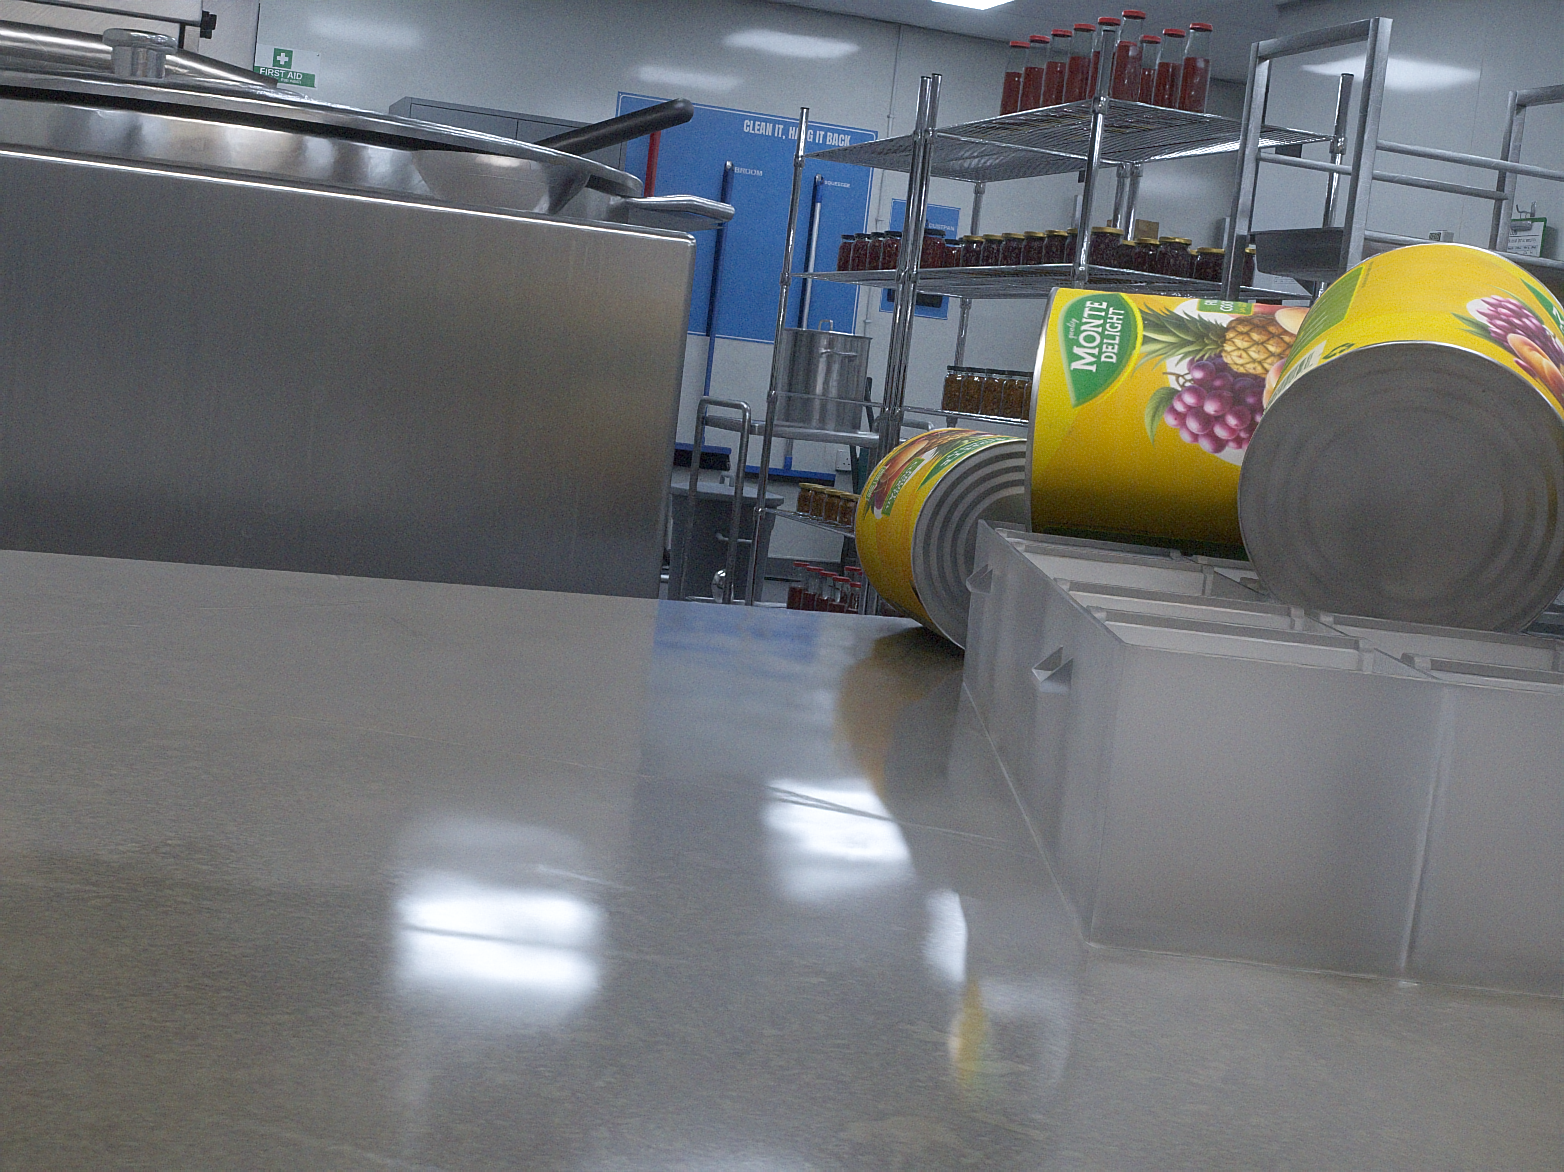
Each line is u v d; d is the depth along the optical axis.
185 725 0.459
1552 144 6.560
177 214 0.875
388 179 1.242
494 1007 0.287
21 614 0.590
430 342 0.912
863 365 6.319
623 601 0.793
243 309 0.887
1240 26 8.627
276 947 0.303
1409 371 0.474
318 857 0.358
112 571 0.709
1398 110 7.351
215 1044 0.260
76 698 0.475
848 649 0.726
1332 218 4.336
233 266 0.884
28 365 0.864
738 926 0.344
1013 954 0.346
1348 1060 0.307
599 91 9.152
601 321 0.934
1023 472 0.729
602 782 0.449
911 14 9.243
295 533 0.905
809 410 6.260
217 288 0.883
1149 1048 0.302
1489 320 0.496
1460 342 0.472
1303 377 0.480
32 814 0.364
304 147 1.216
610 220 1.415
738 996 0.305
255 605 0.665
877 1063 0.282
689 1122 0.252
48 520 0.874
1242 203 3.640
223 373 0.888
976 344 9.819
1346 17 7.699
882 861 0.404
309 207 0.890
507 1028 0.279
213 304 0.883
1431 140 7.157
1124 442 0.608
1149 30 8.963
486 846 0.380
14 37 1.367
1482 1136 0.279
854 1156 0.247
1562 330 0.536
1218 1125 0.272
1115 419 0.608
